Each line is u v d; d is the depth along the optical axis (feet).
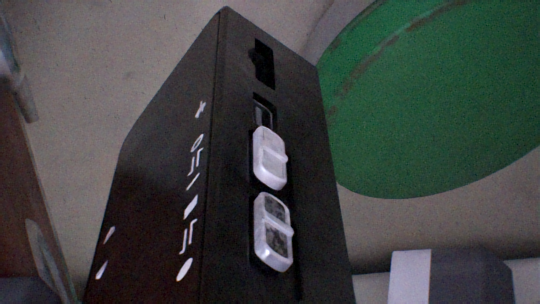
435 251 0.328
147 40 0.947
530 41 0.972
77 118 0.988
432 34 0.925
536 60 0.994
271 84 0.463
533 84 1.018
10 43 0.634
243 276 0.302
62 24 0.905
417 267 0.323
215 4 0.942
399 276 0.322
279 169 0.372
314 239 0.353
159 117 0.487
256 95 0.434
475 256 0.323
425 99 0.984
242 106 0.411
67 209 1.074
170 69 0.981
